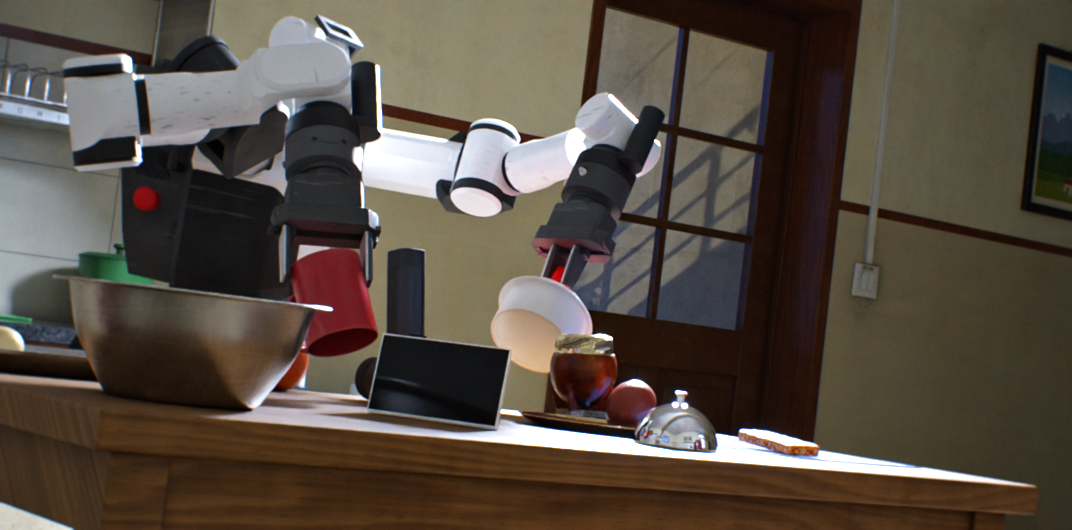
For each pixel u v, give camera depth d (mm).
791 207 5825
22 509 1674
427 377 1982
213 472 1595
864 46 5779
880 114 5830
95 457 1551
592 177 2581
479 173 2781
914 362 5961
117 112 2155
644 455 1847
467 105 4876
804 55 5849
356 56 4666
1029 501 2214
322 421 1709
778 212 5838
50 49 4172
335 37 2660
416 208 4788
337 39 2666
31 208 4156
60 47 4195
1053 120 6339
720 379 5724
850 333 5778
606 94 2636
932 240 5997
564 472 1785
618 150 2620
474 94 4889
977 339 6146
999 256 6202
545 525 1815
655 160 2665
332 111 2174
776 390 5774
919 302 5968
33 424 1597
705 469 1896
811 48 5845
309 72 2180
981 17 6111
